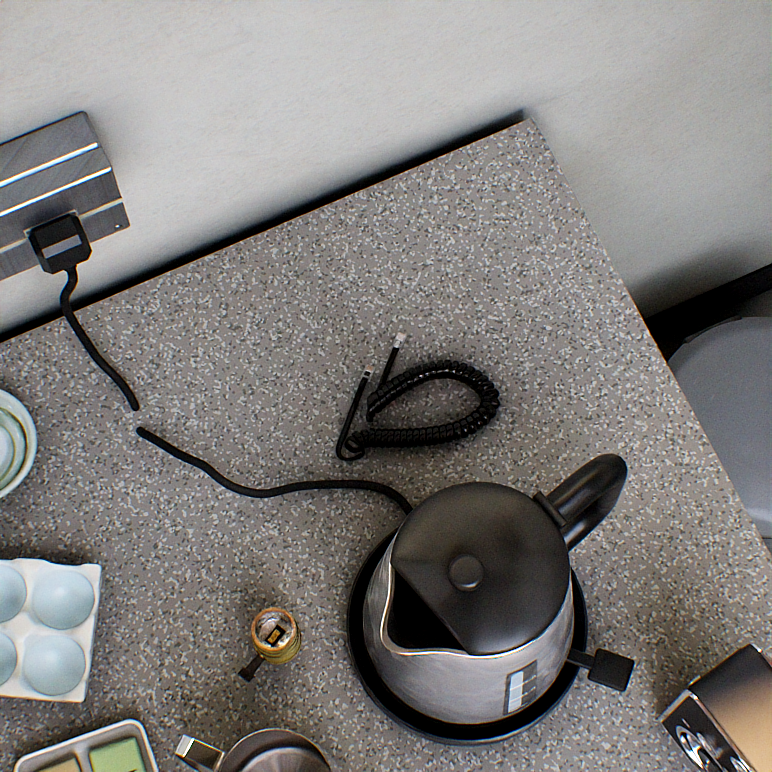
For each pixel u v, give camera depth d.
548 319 1.566
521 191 1.600
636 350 1.558
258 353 1.558
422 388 1.549
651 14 1.576
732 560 1.506
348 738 1.465
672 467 1.529
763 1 1.655
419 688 1.376
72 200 1.307
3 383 1.550
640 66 1.667
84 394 1.547
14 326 1.585
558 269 1.579
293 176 1.557
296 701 1.473
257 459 1.531
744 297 2.521
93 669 1.480
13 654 1.470
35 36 1.194
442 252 1.584
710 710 1.321
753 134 1.962
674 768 1.458
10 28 1.174
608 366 1.554
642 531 1.513
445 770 1.457
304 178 1.570
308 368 1.554
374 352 1.558
